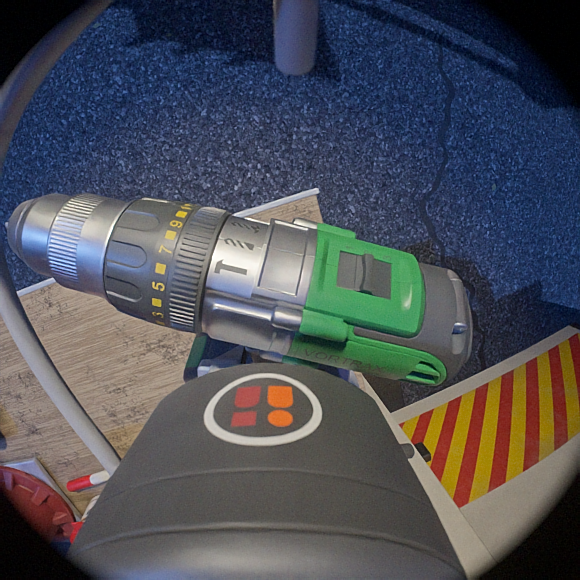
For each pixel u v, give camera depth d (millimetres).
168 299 110
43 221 113
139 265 108
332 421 56
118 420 452
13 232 115
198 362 249
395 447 58
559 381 777
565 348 876
